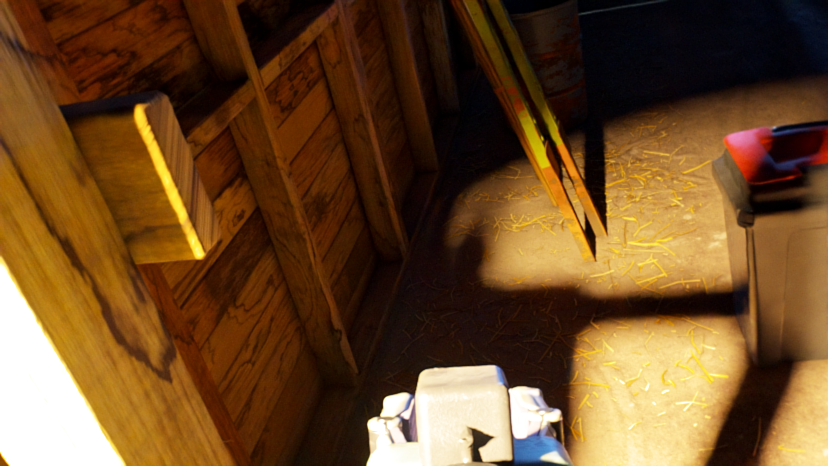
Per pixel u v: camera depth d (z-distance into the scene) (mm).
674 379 1681
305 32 1706
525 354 1870
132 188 284
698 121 2802
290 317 1717
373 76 2447
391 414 264
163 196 282
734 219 1463
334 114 2079
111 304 283
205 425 339
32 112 252
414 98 2697
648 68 3395
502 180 2742
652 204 2358
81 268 269
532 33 2785
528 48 2821
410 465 181
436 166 2836
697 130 2738
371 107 2125
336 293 1994
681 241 2145
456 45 3802
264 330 1591
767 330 1582
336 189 2063
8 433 287
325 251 1947
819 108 2672
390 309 2149
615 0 4499
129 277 295
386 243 2302
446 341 1987
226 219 1472
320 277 1681
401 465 182
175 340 962
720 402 1593
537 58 2830
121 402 285
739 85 3004
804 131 1512
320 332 1765
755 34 3465
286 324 1694
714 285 1939
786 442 1467
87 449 281
